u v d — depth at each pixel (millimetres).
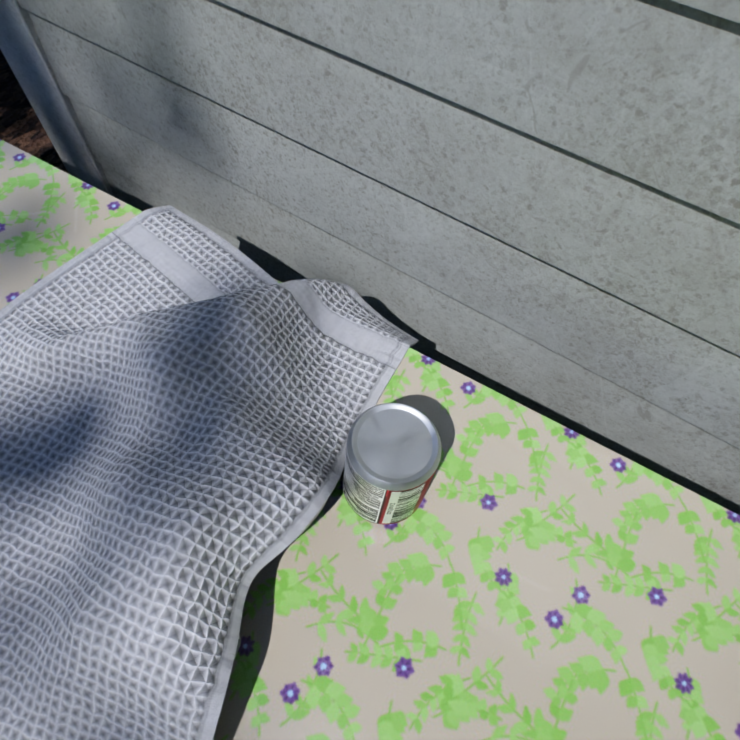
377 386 541
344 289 600
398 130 517
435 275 637
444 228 579
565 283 542
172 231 627
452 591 458
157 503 402
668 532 482
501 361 690
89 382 530
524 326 615
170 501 400
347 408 529
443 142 499
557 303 565
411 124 504
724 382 520
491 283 597
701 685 429
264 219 758
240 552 402
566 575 465
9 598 449
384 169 559
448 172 519
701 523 486
